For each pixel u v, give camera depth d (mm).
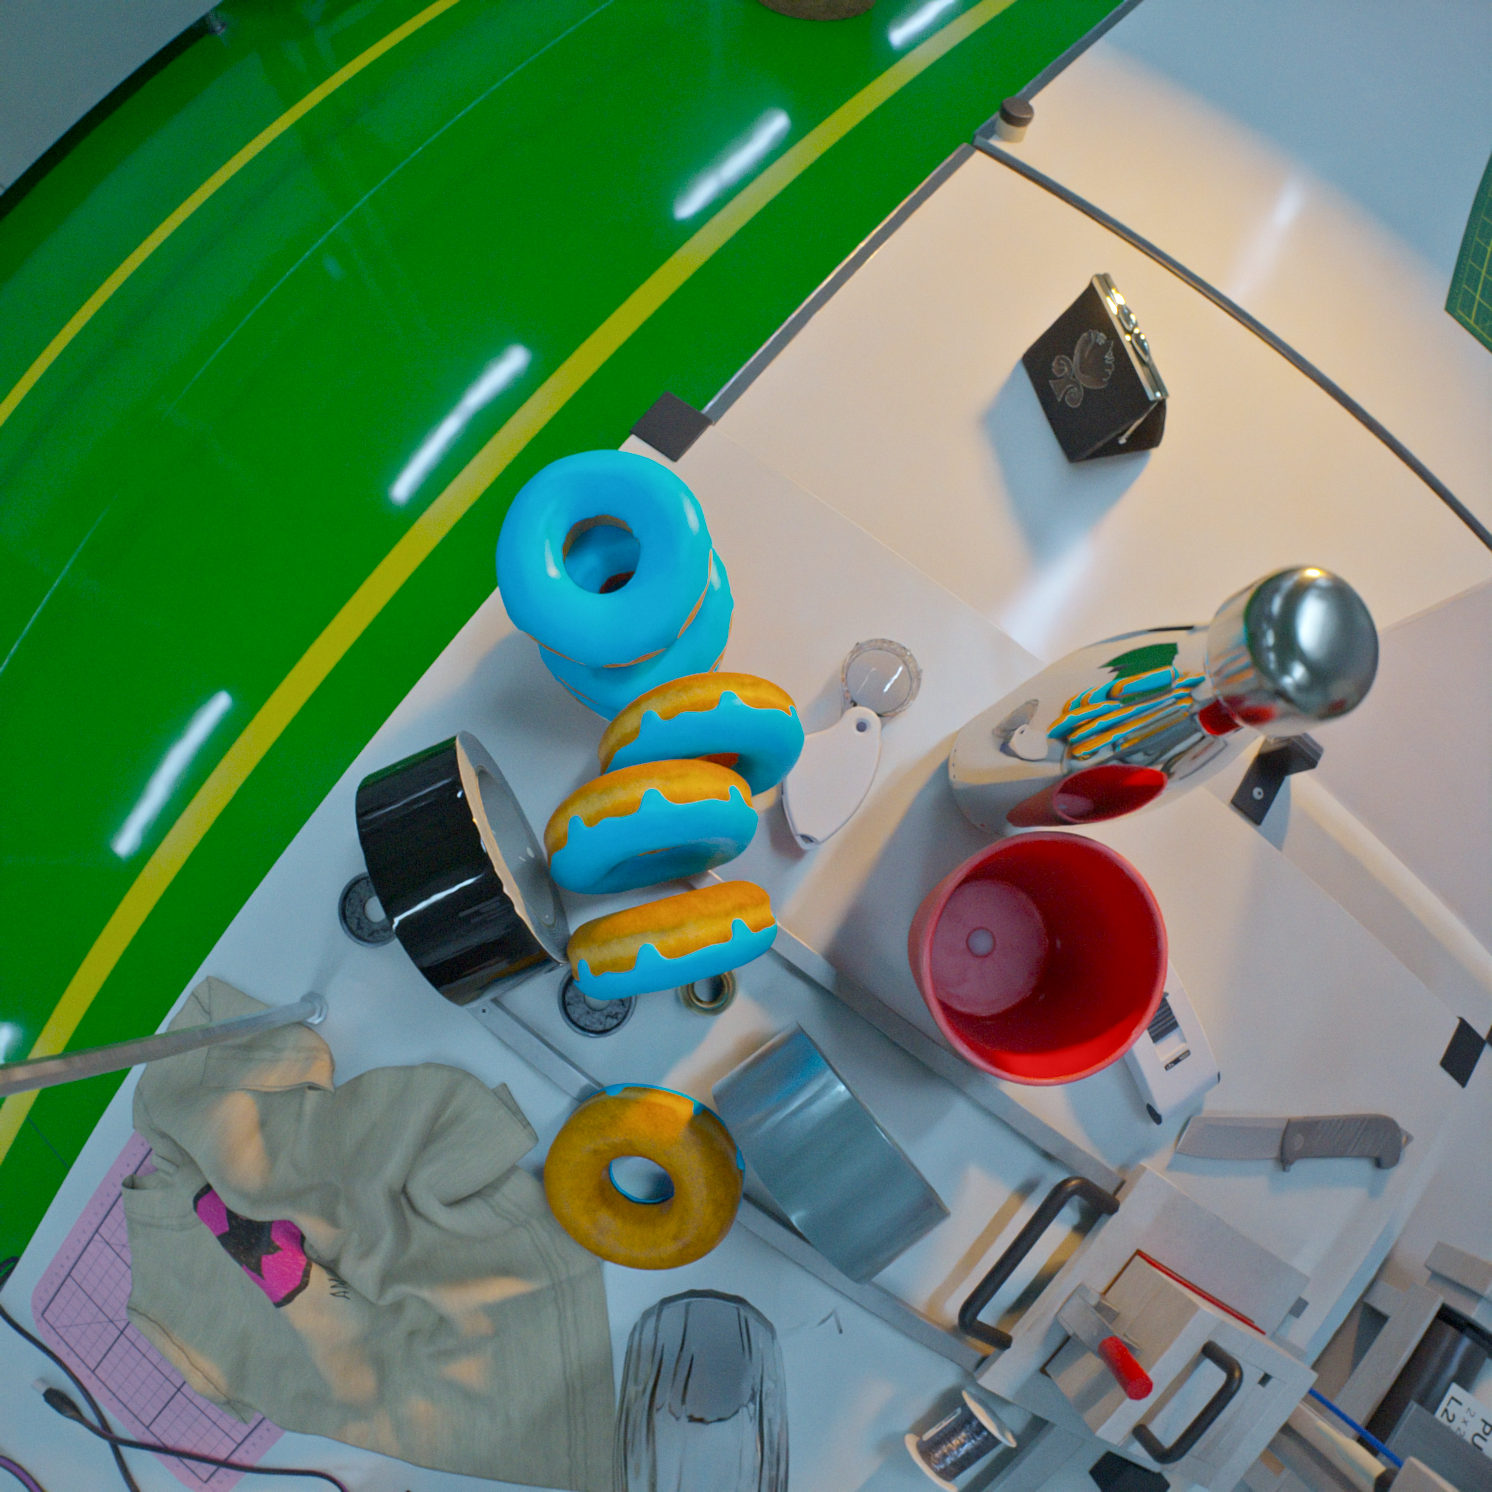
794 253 1693
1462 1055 398
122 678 1518
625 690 373
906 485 551
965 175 606
